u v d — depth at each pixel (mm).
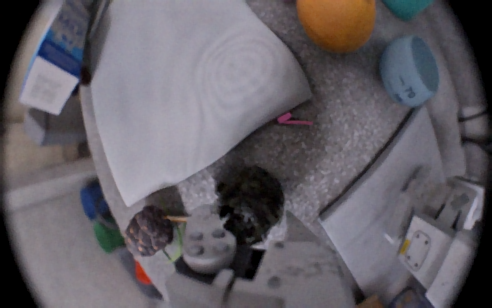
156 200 165
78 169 775
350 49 95
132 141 161
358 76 122
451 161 102
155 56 148
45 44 61
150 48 147
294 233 81
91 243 868
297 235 78
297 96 133
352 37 81
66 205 764
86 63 168
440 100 99
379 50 113
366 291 127
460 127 99
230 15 132
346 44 89
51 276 365
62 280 440
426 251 56
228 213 109
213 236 61
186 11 138
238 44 128
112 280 876
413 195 97
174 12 138
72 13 103
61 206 710
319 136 134
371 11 62
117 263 1024
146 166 161
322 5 74
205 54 136
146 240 120
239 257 58
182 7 137
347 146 131
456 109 91
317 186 139
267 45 121
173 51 143
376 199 118
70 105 930
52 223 569
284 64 132
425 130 100
